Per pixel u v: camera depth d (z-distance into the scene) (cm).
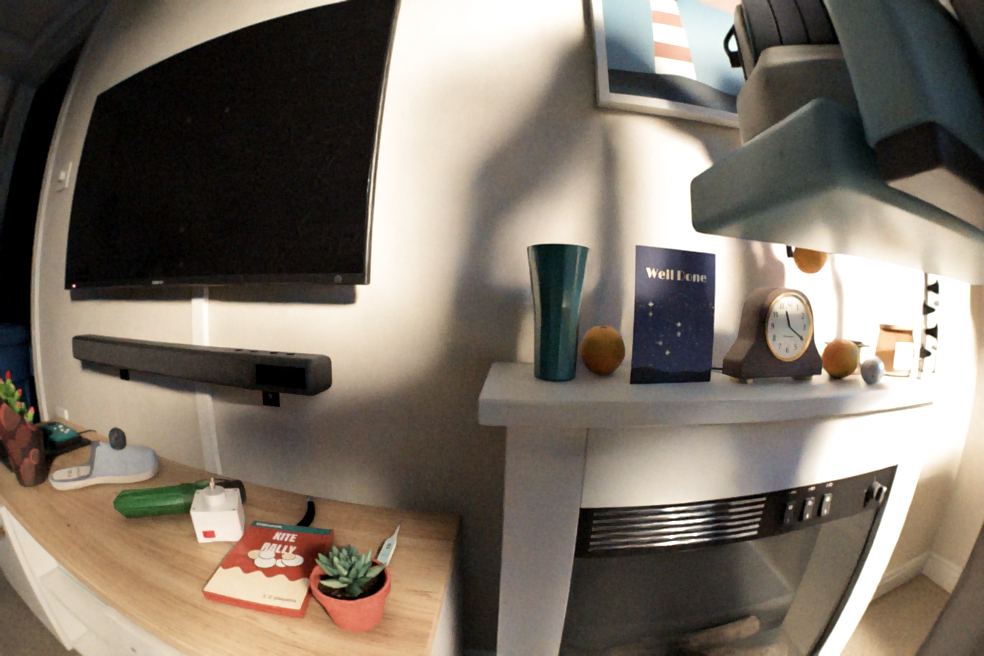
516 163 64.1
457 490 67.3
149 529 39.8
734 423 39.1
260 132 57.8
